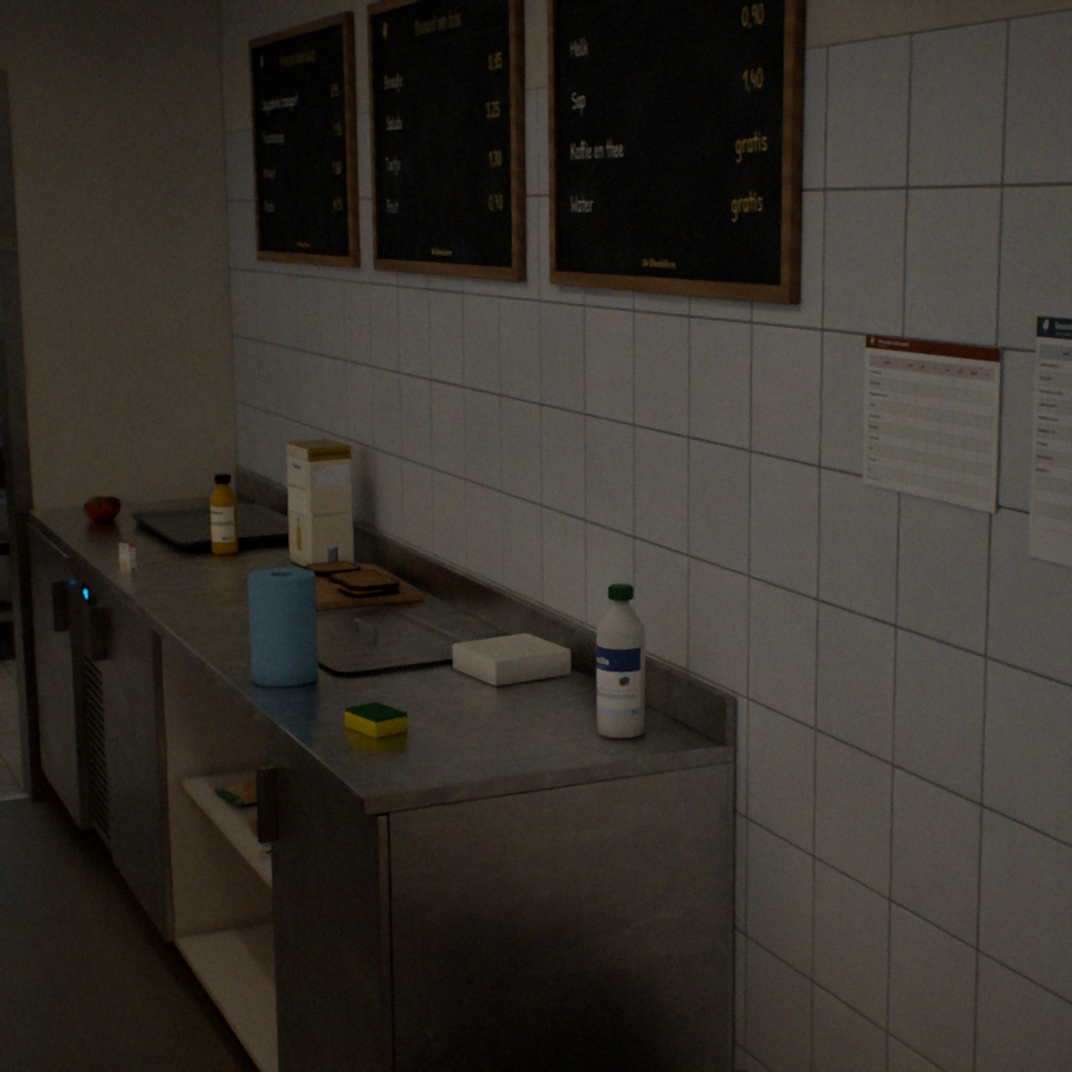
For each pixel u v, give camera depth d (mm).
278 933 3394
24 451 5519
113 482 5646
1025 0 2271
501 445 3861
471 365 3976
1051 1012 2379
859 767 2733
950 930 2561
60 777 5324
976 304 2399
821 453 2758
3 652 7621
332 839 3041
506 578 3894
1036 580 2334
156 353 5639
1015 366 2338
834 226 2680
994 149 2343
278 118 5056
